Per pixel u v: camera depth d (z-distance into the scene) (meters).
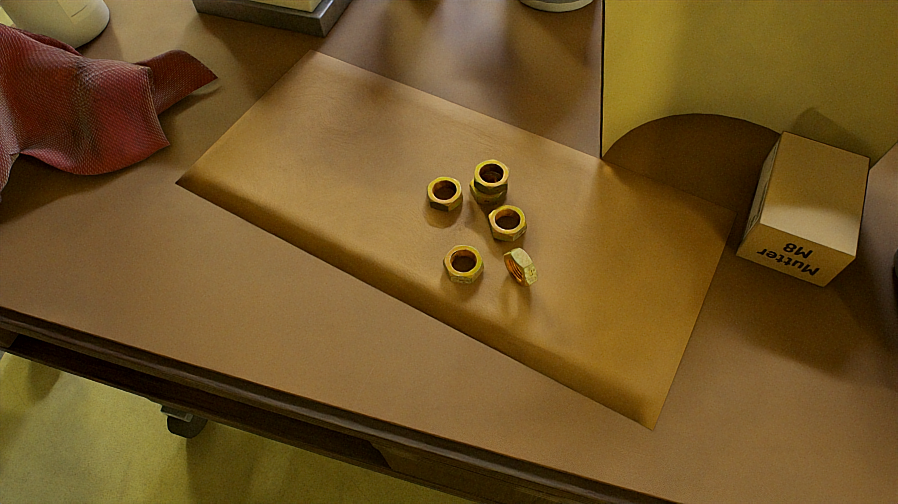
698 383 0.351
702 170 0.439
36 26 0.521
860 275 0.385
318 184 0.447
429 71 0.511
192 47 0.545
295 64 0.523
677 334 0.369
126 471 0.967
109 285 0.408
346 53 0.529
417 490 0.933
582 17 0.542
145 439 0.995
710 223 0.412
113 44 0.554
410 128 0.474
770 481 0.320
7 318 0.402
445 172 0.448
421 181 0.444
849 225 0.359
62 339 0.391
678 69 0.439
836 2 0.386
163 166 0.466
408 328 0.380
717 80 0.448
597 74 0.499
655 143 0.455
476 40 0.530
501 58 0.516
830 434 0.331
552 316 0.379
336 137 0.473
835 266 0.361
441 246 0.412
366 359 0.370
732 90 0.452
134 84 0.465
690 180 0.434
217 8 0.559
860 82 0.396
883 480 0.316
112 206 0.446
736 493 0.317
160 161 0.469
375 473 0.950
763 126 0.460
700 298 0.381
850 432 0.331
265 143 0.473
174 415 0.925
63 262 0.420
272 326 0.385
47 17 0.516
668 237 0.407
